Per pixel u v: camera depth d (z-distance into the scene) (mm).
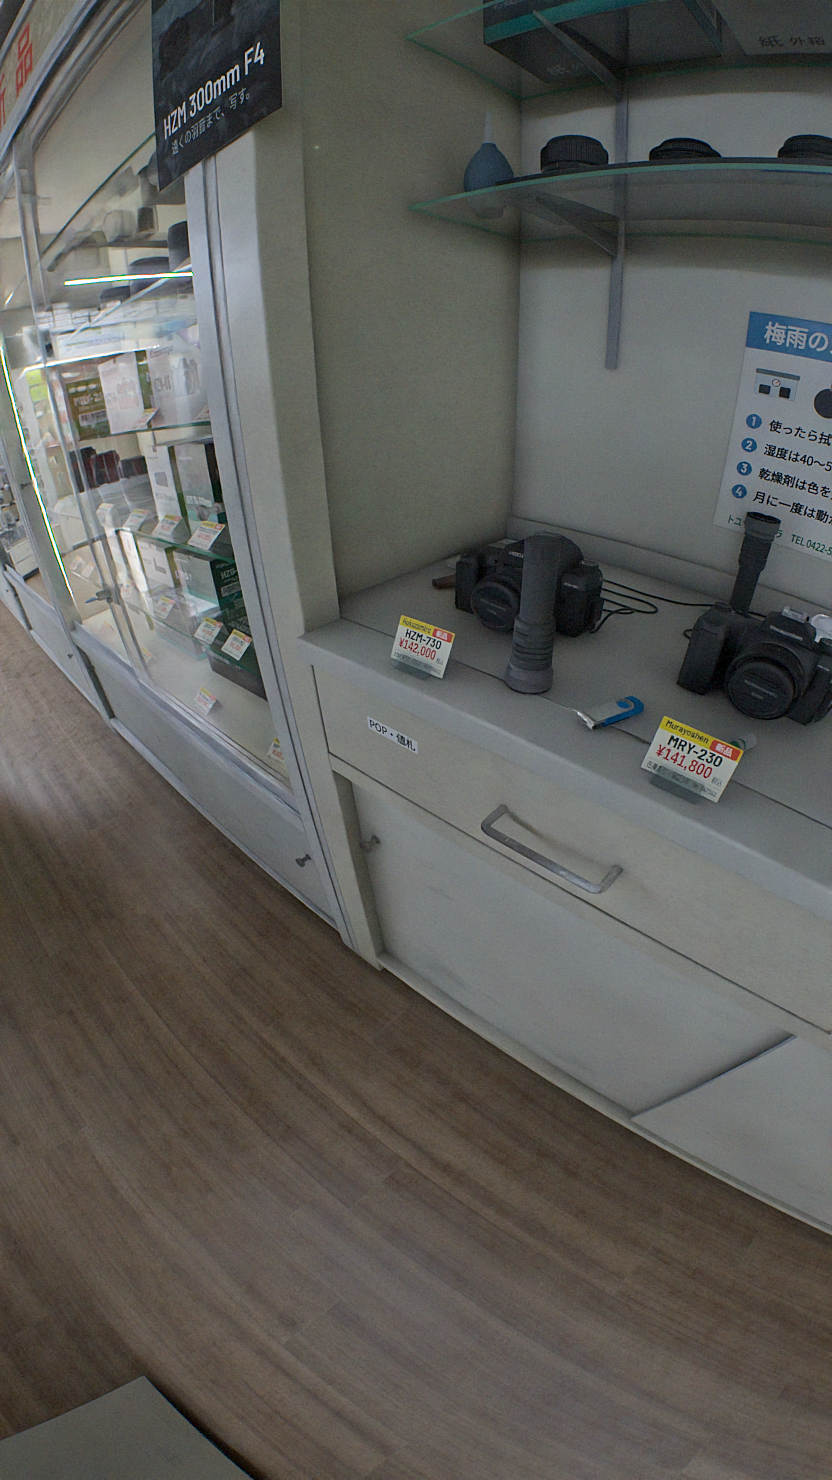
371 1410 421
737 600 580
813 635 388
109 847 1451
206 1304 563
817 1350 412
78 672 1881
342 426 496
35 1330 441
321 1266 650
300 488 461
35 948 1160
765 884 326
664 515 636
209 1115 882
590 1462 317
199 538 753
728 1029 502
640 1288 592
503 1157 832
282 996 1118
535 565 385
